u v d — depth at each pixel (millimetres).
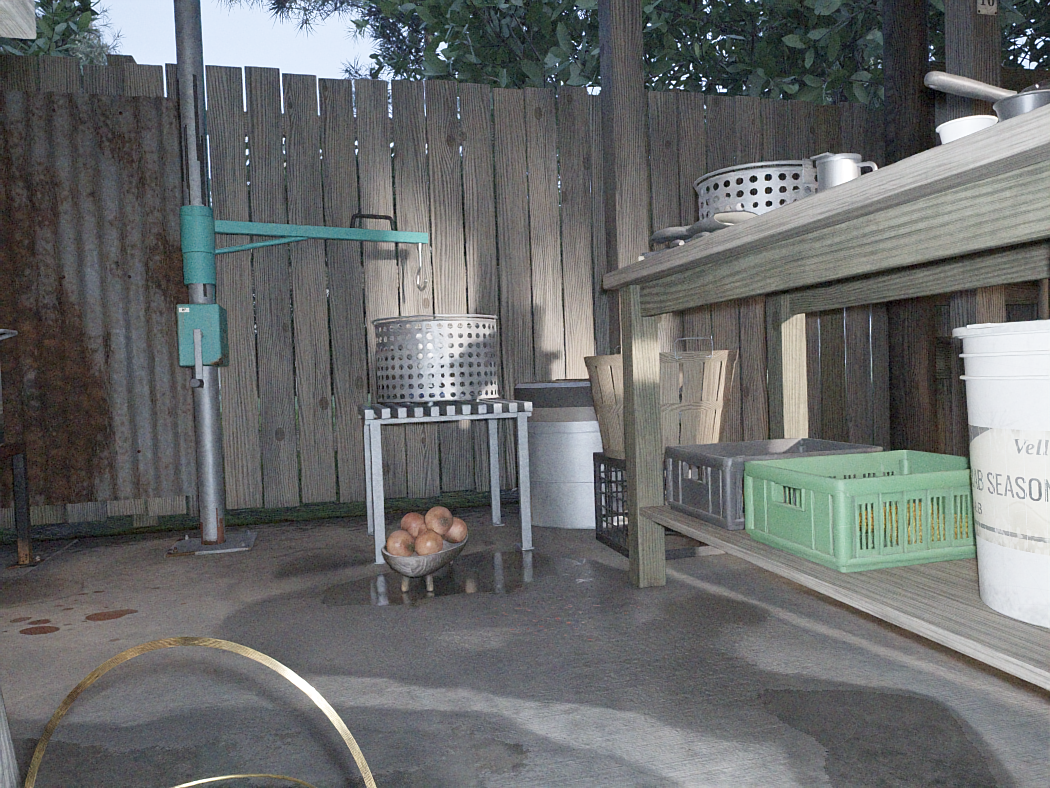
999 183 876
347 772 1063
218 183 2981
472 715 1226
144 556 2473
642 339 1890
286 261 3049
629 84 3158
